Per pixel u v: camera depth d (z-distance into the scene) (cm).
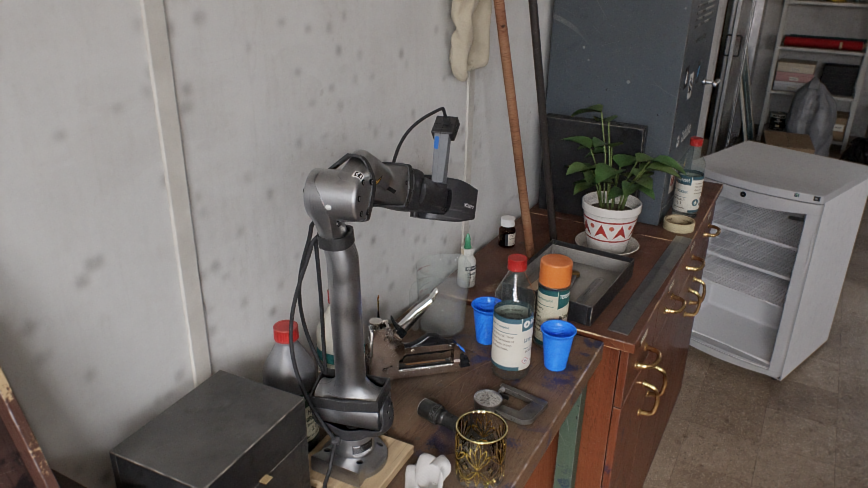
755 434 268.0
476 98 175.3
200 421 92.5
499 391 131.7
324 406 106.3
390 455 113.9
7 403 71.2
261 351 120.7
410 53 143.3
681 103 202.5
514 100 158.0
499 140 193.8
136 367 97.1
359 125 132.6
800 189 268.1
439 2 149.4
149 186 92.7
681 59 191.2
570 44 204.3
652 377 195.2
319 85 119.6
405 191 111.8
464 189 136.3
